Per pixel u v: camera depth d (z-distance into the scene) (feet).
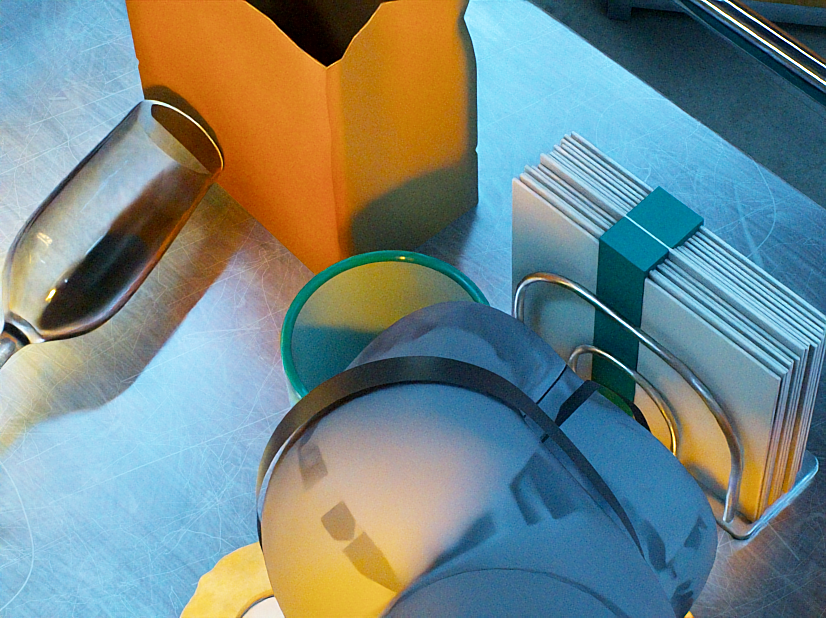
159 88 3.848
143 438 3.633
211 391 3.675
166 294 3.776
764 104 7.776
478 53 4.026
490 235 3.820
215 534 3.539
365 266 3.371
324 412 2.113
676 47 7.917
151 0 3.650
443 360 2.120
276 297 3.767
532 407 2.138
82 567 3.515
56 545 3.537
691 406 3.416
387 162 3.608
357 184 3.572
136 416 3.655
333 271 3.355
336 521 2.002
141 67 3.859
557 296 3.508
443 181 3.739
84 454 3.621
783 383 3.202
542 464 2.067
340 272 3.360
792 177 7.613
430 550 1.988
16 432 3.645
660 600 2.082
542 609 1.880
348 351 3.505
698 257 3.295
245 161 3.746
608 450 2.331
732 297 3.238
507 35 4.046
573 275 3.429
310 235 3.703
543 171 3.386
